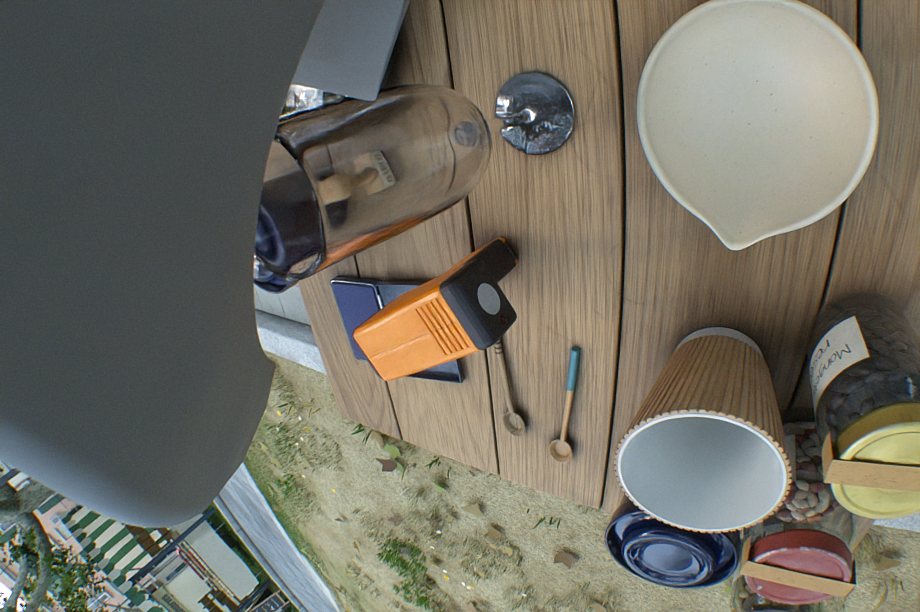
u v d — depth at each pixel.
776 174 0.209
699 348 0.263
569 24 0.248
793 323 0.252
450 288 0.206
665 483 0.264
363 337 0.259
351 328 0.496
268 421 2.450
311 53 0.083
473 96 0.308
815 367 0.211
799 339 0.254
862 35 0.160
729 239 0.207
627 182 0.278
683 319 0.298
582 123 0.276
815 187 0.185
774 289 0.251
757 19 0.166
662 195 0.269
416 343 0.235
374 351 0.259
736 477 0.246
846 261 0.216
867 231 0.202
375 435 1.841
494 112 0.305
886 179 0.184
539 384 0.401
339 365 0.572
